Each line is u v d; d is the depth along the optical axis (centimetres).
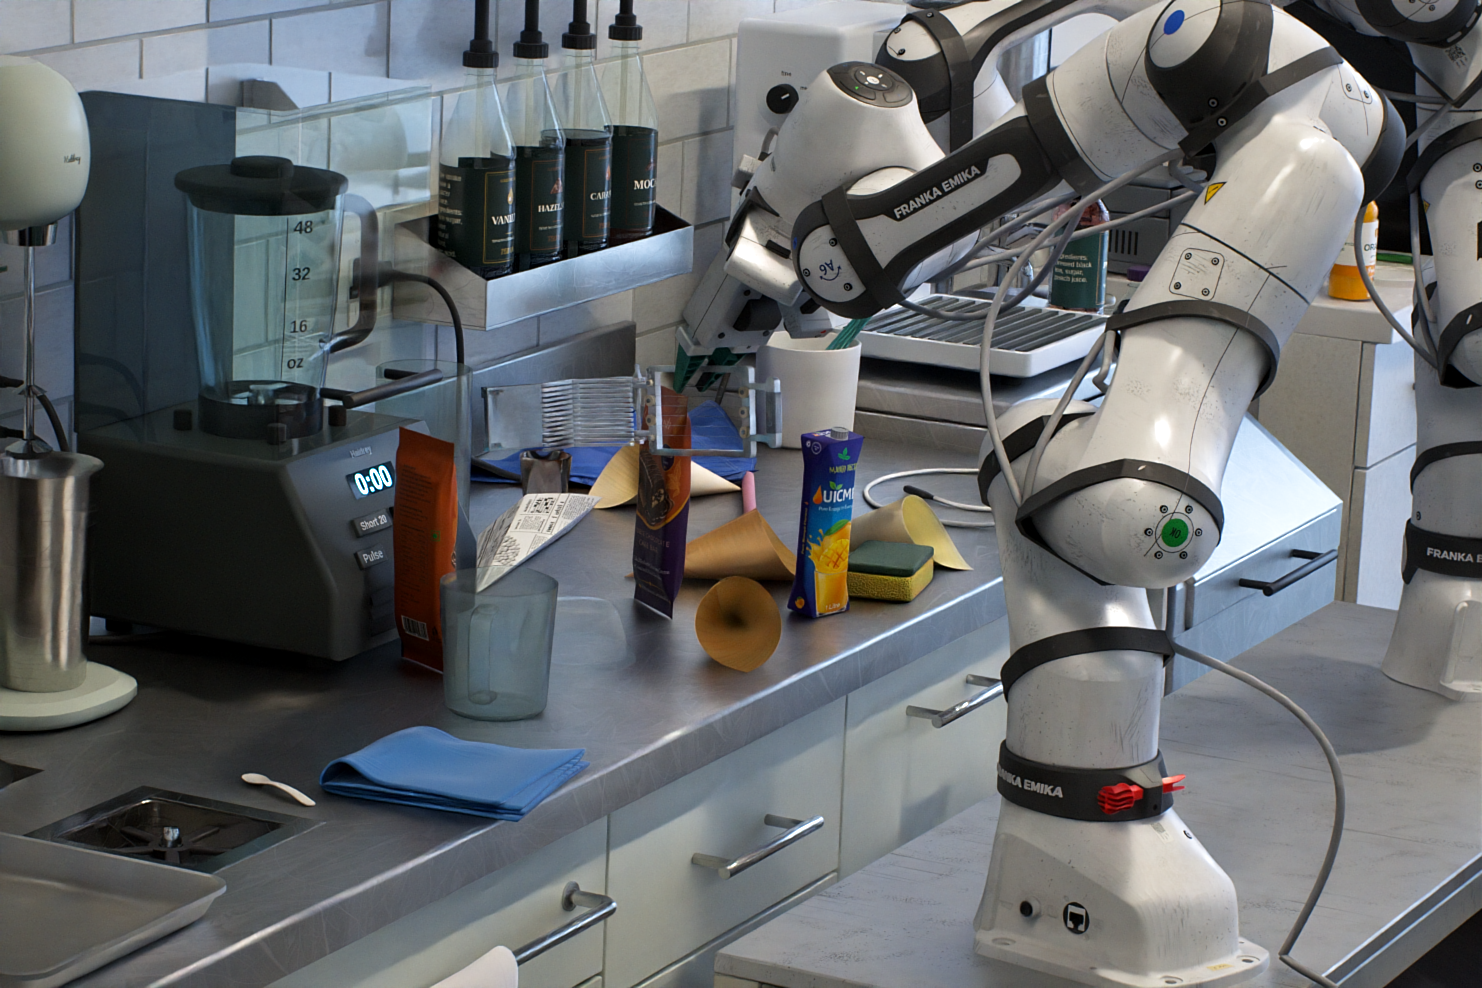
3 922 293.0
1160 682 315.9
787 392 445.8
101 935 291.2
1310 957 317.9
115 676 345.8
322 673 357.2
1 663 340.8
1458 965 574.2
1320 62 315.8
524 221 429.1
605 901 332.4
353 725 342.7
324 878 305.1
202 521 359.3
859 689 377.5
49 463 344.0
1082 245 480.8
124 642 363.4
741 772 359.0
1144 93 328.1
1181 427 306.0
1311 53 315.7
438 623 356.1
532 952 321.3
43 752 332.3
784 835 358.5
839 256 339.7
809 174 349.0
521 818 320.2
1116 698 312.5
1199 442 306.2
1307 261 309.7
